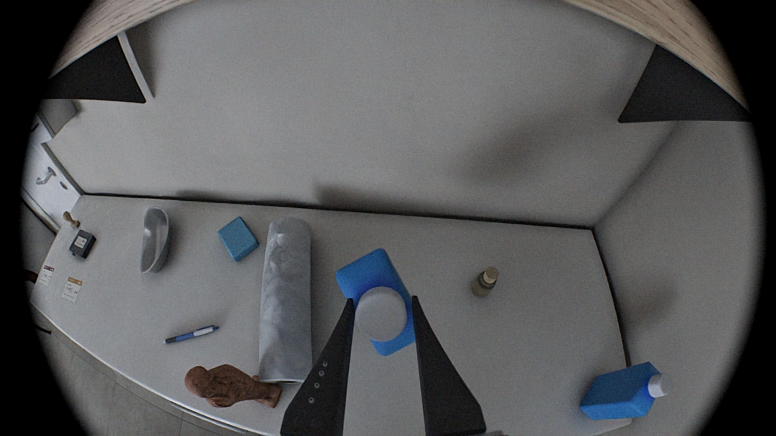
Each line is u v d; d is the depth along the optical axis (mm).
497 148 437
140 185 578
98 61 220
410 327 194
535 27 267
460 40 299
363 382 391
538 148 425
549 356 411
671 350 295
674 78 204
